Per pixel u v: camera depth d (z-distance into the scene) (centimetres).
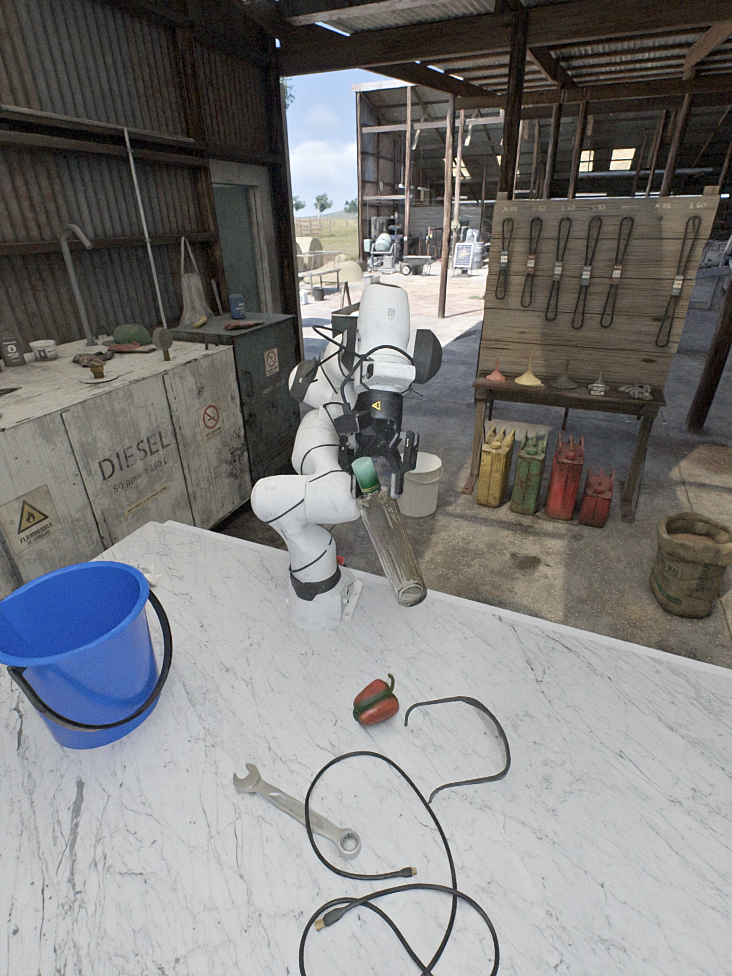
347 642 118.2
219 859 78.5
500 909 72.4
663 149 1916.4
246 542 155.6
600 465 386.8
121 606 106.7
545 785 88.0
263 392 310.0
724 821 82.5
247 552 150.5
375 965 67.2
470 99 768.6
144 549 152.5
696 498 340.5
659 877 75.7
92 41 294.0
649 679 107.7
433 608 128.0
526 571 273.3
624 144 1902.6
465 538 301.9
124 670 91.7
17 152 266.4
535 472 308.2
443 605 129.0
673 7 332.0
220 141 403.9
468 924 70.9
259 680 108.8
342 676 109.5
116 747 95.4
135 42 318.1
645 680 107.5
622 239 270.3
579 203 270.2
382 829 82.1
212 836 81.5
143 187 342.6
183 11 333.3
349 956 68.0
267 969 67.0
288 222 488.0
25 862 78.5
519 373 324.1
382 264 2009.5
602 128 1786.2
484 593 257.9
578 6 348.8
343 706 102.8
